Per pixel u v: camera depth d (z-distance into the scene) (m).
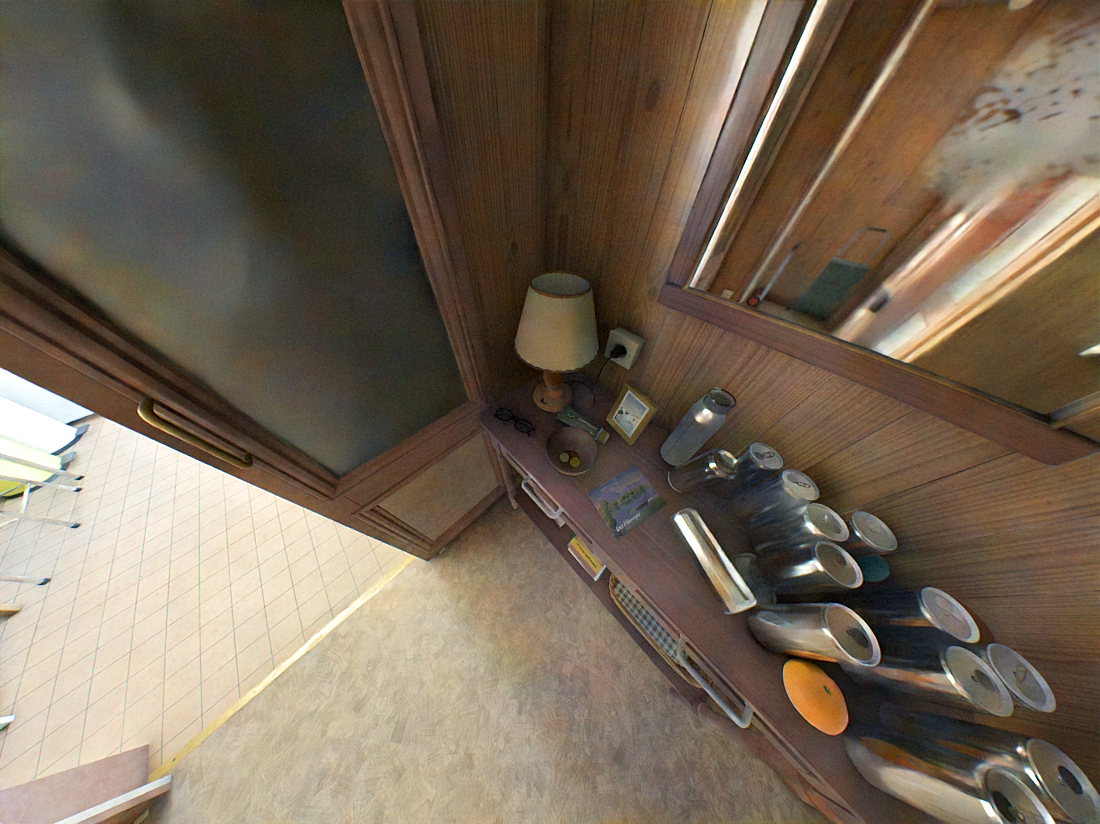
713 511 0.516
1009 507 0.301
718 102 0.311
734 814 0.677
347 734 0.757
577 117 0.439
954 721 0.266
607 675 0.866
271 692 0.808
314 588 1.006
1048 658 0.337
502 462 0.840
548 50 0.411
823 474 0.447
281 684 0.822
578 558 0.944
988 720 0.437
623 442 0.629
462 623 0.950
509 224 0.541
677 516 0.463
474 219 0.482
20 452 1.179
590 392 0.752
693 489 0.501
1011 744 0.225
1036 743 0.220
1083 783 0.203
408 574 1.052
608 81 0.380
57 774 0.563
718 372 0.495
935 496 0.350
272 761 0.714
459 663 0.875
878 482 0.392
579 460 0.582
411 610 0.971
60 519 1.138
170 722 0.752
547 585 1.042
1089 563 0.272
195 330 0.307
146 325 0.278
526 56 0.394
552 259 0.660
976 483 0.313
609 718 0.798
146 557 1.052
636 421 0.591
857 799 0.280
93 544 1.075
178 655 0.855
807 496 0.392
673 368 0.565
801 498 0.389
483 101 0.389
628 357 0.599
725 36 0.279
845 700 0.336
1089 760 0.351
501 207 0.507
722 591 0.386
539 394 0.709
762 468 0.428
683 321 0.494
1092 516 0.257
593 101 0.409
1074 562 0.281
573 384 0.774
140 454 1.391
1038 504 0.282
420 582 1.034
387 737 0.757
